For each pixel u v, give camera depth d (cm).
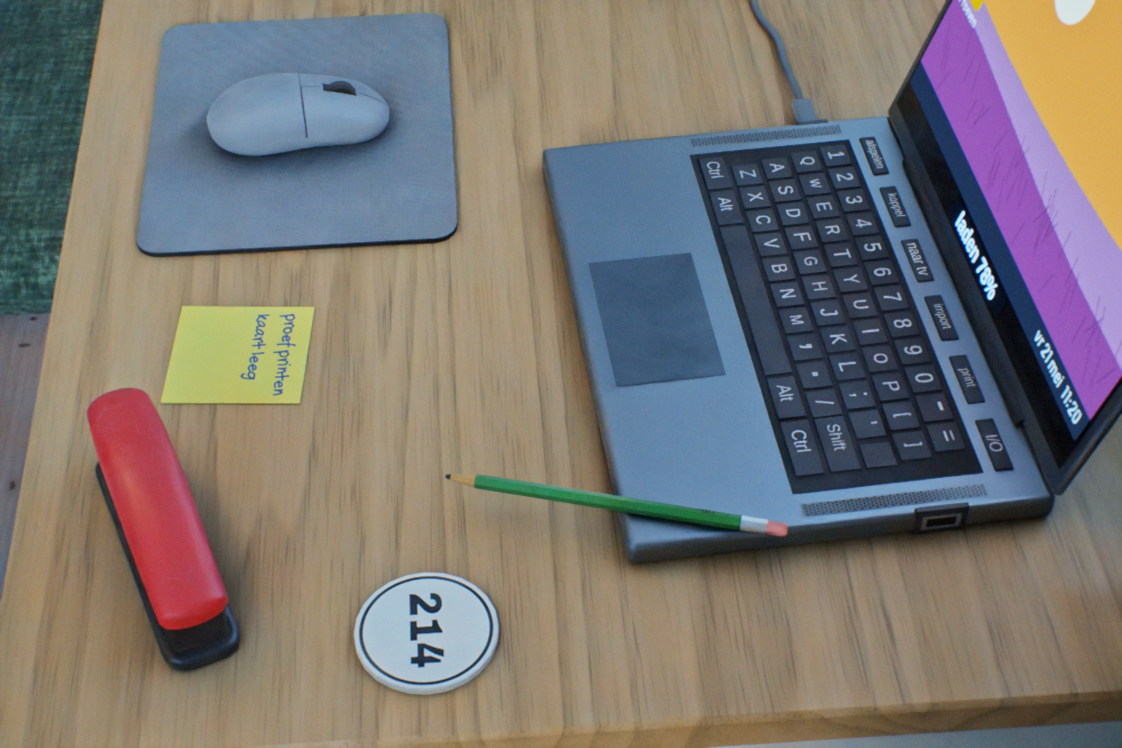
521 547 93.3
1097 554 92.7
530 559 92.7
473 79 120.5
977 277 102.3
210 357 102.7
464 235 109.9
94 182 113.5
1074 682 87.4
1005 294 99.4
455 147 115.7
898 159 112.1
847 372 99.3
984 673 87.8
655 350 100.8
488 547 93.3
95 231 110.3
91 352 103.2
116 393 93.0
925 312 102.7
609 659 88.5
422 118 117.1
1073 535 93.6
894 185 110.4
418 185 112.5
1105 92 92.7
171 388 101.1
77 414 99.9
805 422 96.8
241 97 113.0
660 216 108.6
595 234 107.5
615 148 113.1
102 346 103.6
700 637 89.3
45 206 154.0
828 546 93.2
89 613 90.6
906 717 86.9
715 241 107.0
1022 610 90.3
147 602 90.1
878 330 101.6
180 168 113.8
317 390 101.1
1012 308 98.6
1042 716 87.7
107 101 119.2
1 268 150.7
